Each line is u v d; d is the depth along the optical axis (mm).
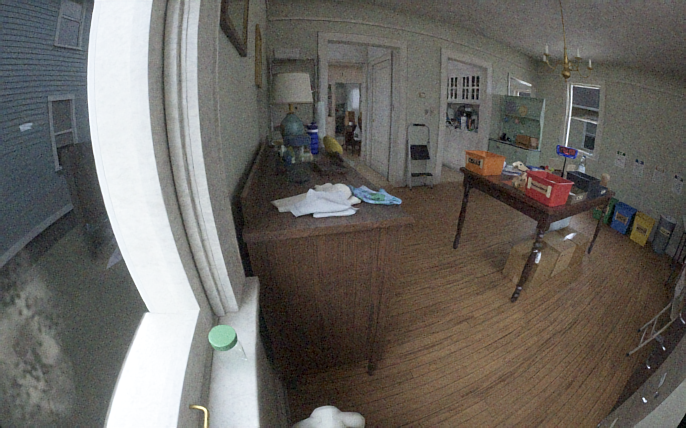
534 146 3096
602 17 996
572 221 2510
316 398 909
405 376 1010
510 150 3430
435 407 819
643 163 1722
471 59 3267
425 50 3094
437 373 1000
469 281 1673
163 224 322
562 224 1966
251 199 661
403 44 2982
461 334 1221
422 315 1406
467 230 2440
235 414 264
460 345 1147
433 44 3078
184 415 206
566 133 3366
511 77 3615
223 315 465
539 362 888
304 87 1579
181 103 316
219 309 457
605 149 2502
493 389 833
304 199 704
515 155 3348
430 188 3752
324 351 858
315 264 690
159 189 302
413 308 1471
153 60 246
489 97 3600
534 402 676
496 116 3798
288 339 787
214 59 381
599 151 2628
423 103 3407
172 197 343
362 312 814
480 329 1230
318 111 1680
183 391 234
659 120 1227
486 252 2024
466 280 1688
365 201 765
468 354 1078
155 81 264
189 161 353
